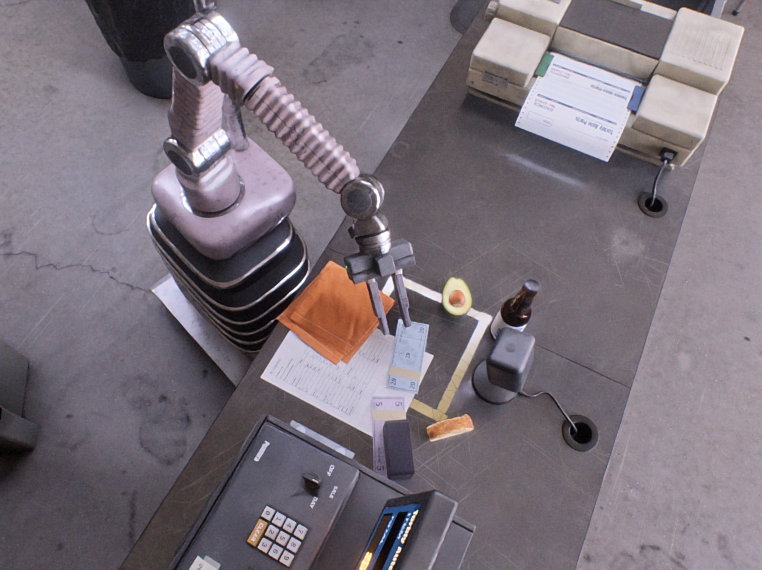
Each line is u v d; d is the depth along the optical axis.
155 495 2.029
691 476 2.104
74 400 2.177
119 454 2.091
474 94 1.583
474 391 1.201
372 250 1.106
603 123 1.416
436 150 1.496
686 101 1.392
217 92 1.204
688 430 2.181
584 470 1.132
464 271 1.332
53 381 2.209
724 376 2.284
